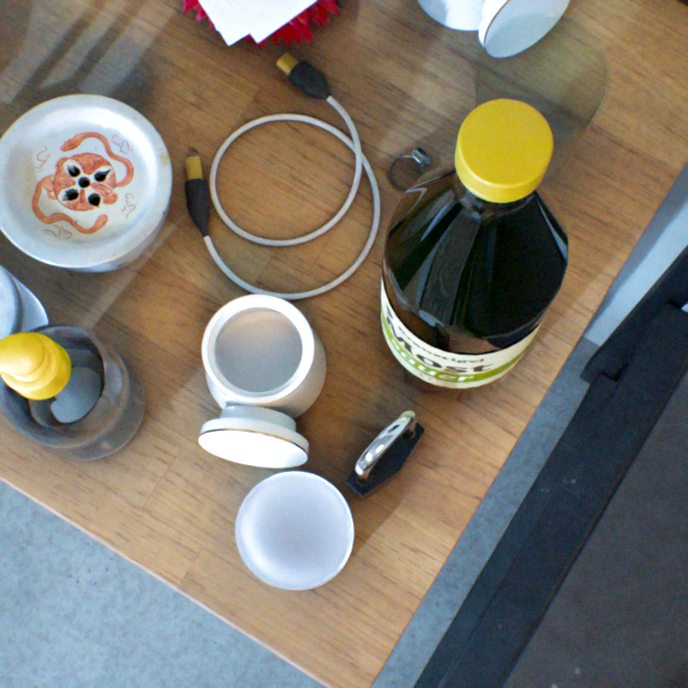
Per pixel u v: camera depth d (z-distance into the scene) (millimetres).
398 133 771
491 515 1555
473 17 770
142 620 1534
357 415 735
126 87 780
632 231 756
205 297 751
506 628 1098
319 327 746
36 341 582
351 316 747
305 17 734
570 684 702
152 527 723
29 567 1549
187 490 727
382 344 744
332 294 750
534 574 1107
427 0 775
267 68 781
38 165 709
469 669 1091
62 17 790
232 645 1526
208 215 753
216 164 765
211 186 762
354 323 747
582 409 1490
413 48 783
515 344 606
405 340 632
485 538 1549
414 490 725
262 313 742
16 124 705
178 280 753
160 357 744
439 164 767
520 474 1565
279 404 695
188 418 736
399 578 715
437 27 785
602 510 724
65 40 787
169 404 738
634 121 771
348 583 715
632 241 755
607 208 759
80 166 708
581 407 1491
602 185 762
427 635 1526
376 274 753
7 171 700
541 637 707
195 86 779
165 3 791
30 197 705
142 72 782
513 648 1094
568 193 762
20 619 1536
